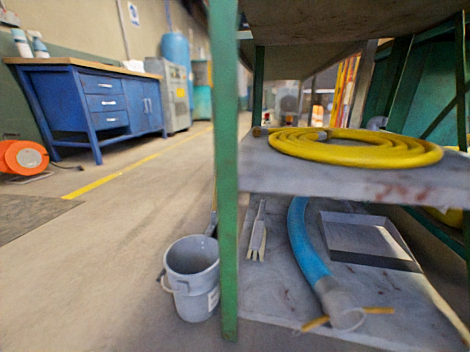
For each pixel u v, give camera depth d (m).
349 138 0.596
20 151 1.408
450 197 0.284
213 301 0.547
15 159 1.389
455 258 0.768
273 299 0.484
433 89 0.806
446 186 0.289
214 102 0.293
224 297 0.449
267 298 0.487
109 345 0.501
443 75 0.785
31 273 0.708
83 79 1.616
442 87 0.799
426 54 0.782
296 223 0.673
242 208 1.110
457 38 0.506
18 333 0.534
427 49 0.780
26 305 0.602
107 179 1.504
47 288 0.652
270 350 0.487
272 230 0.737
